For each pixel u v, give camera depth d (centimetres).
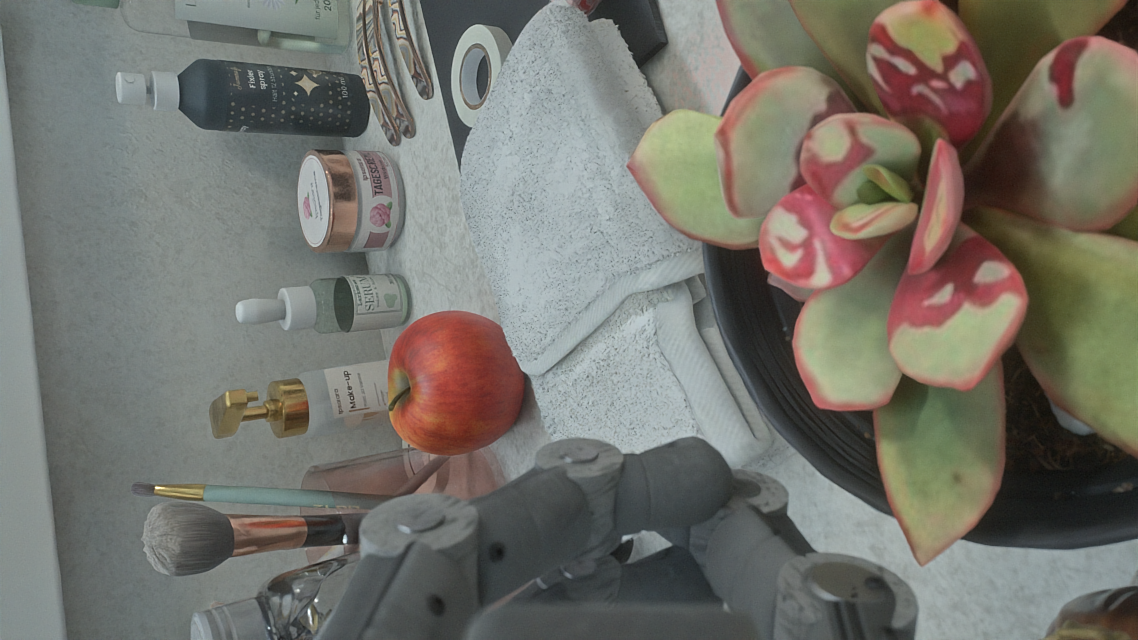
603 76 25.7
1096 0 9.7
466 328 35.2
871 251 11.9
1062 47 9.6
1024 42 10.7
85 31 49.1
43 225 44.5
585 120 25.2
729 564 11.2
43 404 41.9
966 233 11.0
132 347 45.2
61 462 41.6
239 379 47.9
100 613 40.5
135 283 46.3
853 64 12.2
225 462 46.0
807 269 12.0
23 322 38.7
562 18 26.6
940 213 9.9
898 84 10.9
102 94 48.5
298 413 41.7
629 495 11.3
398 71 46.2
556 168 26.7
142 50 50.8
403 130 45.2
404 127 45.0
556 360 28.7
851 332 12.8
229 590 44.1
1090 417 9.7
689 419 22.8
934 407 12.2
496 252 31.2
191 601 42.9
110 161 47.6
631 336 25.2
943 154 9.8
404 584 8.3
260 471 47.0
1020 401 13.1
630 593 11.9
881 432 12.8
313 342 51.2
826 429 14.7
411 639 7.7
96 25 49.6
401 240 47.8
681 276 23.2
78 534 41.0
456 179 41.6
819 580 9.8
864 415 14.9
